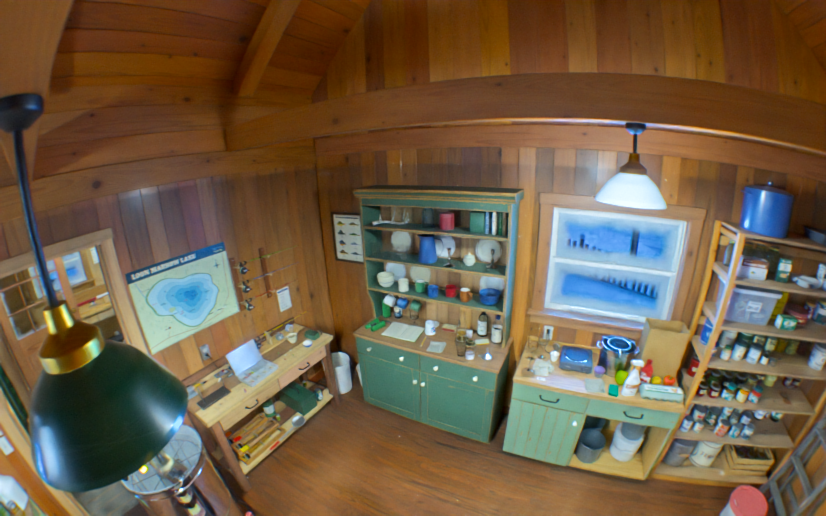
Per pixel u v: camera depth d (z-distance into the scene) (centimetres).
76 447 26.8
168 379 45.3
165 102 168.6
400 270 294.3
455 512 197.3
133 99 148.9
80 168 129.4
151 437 35.3
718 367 153.2
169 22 133.0
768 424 156.2
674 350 180.5
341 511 198.9
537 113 119.3
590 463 212.9
